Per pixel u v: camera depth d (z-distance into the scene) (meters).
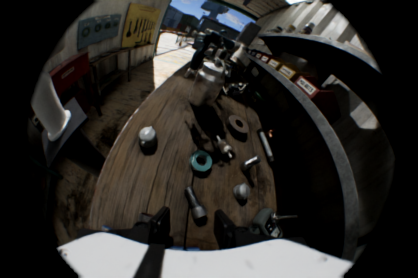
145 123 0.245
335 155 0.101
